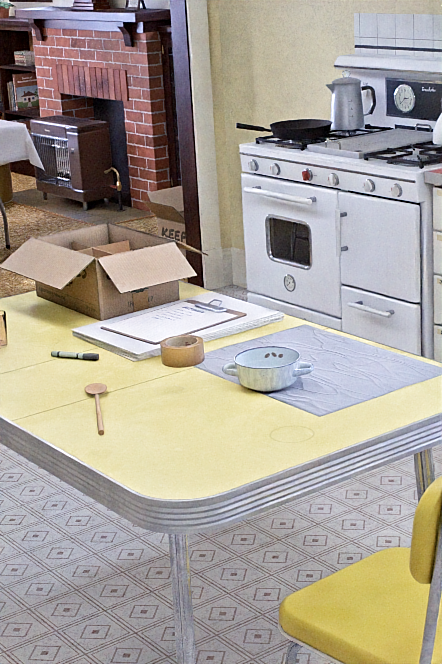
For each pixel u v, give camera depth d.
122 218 8.191
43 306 3.541
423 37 5.083
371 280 4.643
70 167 8.460
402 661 2.285
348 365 2.915
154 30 7.944
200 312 3.311
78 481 2.486
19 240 7.791
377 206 4.527
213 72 6.199
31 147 7.404
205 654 3.176
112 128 8.988
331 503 3.969
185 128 6.245
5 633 3.327
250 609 3.375
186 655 2.500
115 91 8.331
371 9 5.296
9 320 3.427
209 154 6.266
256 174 5.138
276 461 2.415
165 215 6.738
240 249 6.437
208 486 2.322
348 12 5.412
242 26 6.020
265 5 5.848
